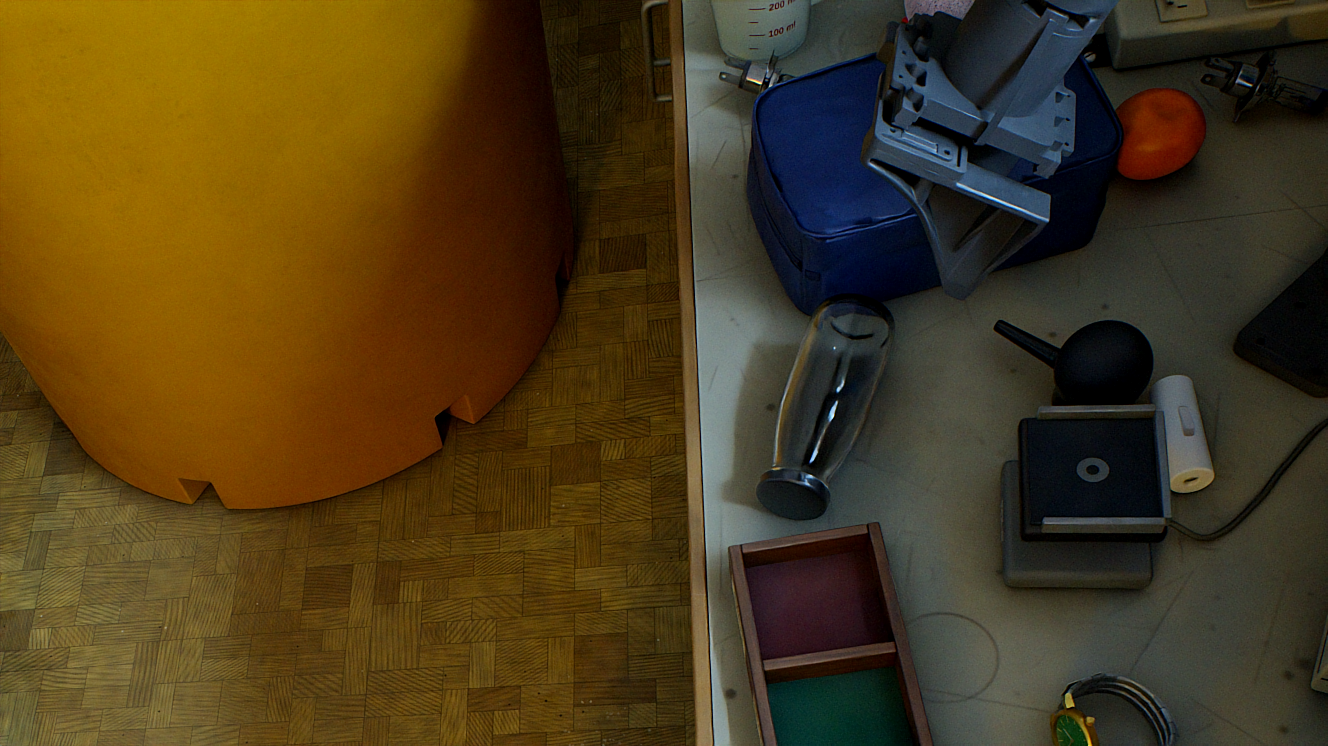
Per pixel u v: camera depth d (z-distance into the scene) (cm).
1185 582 85.8
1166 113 96.0
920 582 89.9
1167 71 104.0
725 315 103.3
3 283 187.1
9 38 145.6
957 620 88.1
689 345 102.8
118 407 203.3
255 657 206.9
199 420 200.4
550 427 213.5
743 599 89.3
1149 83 103.9
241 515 219.7
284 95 156.6
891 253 96.4
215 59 150.2
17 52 147.1
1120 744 82.2
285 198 167.7
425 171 175.9
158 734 204.7
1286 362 89.7
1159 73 104.1
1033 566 86.5
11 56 147.6
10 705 213.4
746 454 97.4
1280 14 100.2
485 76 175.8
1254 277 94.4
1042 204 69.6
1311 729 80.0
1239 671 82.5
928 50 69.4
